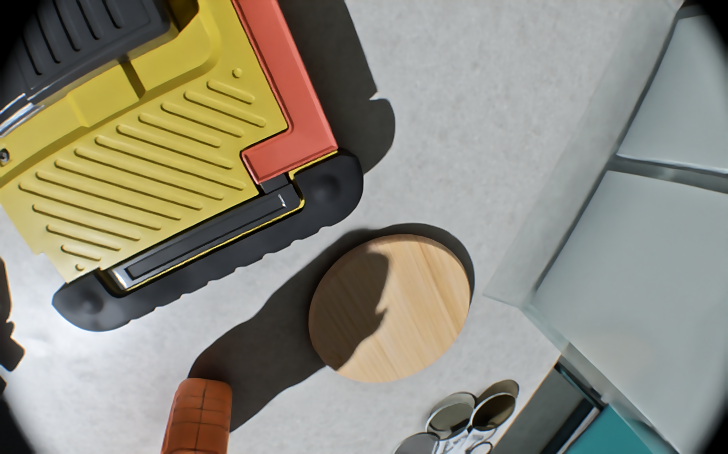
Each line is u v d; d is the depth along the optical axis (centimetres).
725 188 142.8
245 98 12.5
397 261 18.8
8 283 14.7
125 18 9.8
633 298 15.8
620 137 21.2
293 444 23.0
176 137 12.3
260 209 13.9
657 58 19.9
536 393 151.9
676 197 15.5
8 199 11.2
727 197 12.8
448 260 19.7
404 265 19.0
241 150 13.9
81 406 18.0
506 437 158.6
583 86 19.2
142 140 12.0
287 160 13.5
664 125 17.6
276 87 12.4
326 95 15.9
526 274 23.0
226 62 11.9
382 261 18.6
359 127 16.8
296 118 13.0
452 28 16.2
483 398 26.5
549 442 172.2
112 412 18.6
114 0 9.5
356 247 18.4
